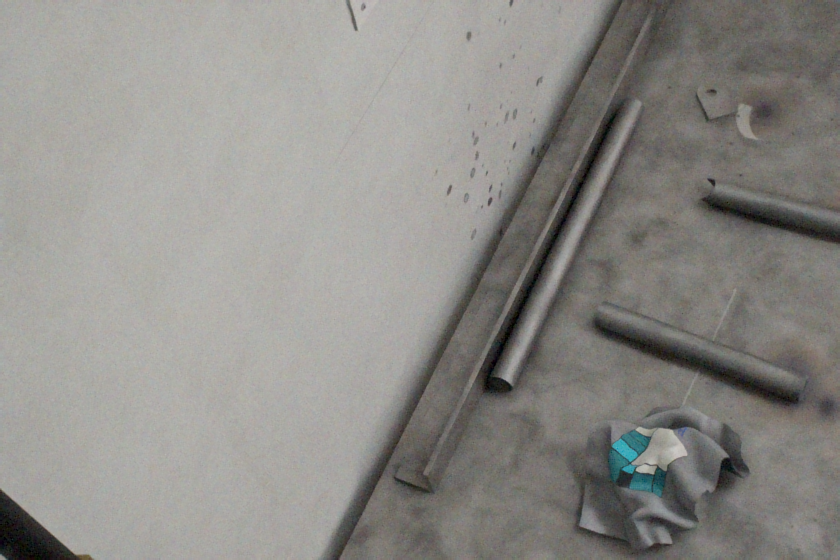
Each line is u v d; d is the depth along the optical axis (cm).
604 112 124.0
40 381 63.9
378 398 109.4
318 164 85.7
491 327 116.2
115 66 62.1
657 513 99.2
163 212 69.8
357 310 99.4
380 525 107.3
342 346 98.7
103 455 71.4
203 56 69.0
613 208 122.2
